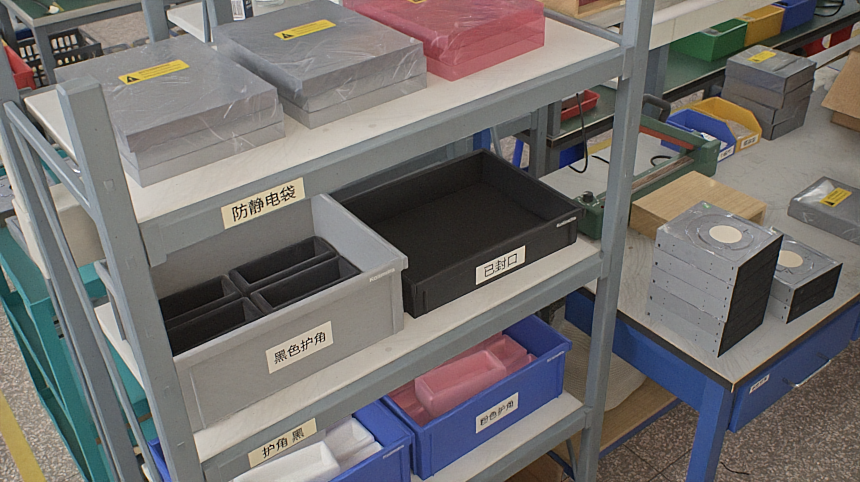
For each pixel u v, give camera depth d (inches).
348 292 50.40
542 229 59.42
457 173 68.31
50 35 167.84
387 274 51.72
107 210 35.81
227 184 40.53
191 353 45.42
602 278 62.48
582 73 51.04
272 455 48.87
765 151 87.35
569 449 76.87
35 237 55.38
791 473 89.98
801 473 89.94
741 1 93.24
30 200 52.31
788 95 86.57
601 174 84.49
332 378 51.96
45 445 96.36
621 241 61.83
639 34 52.64
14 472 93.24
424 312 56.42
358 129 44.88
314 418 49.71
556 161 93.58
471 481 64.91
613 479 90.02
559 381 70.40
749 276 59.33
